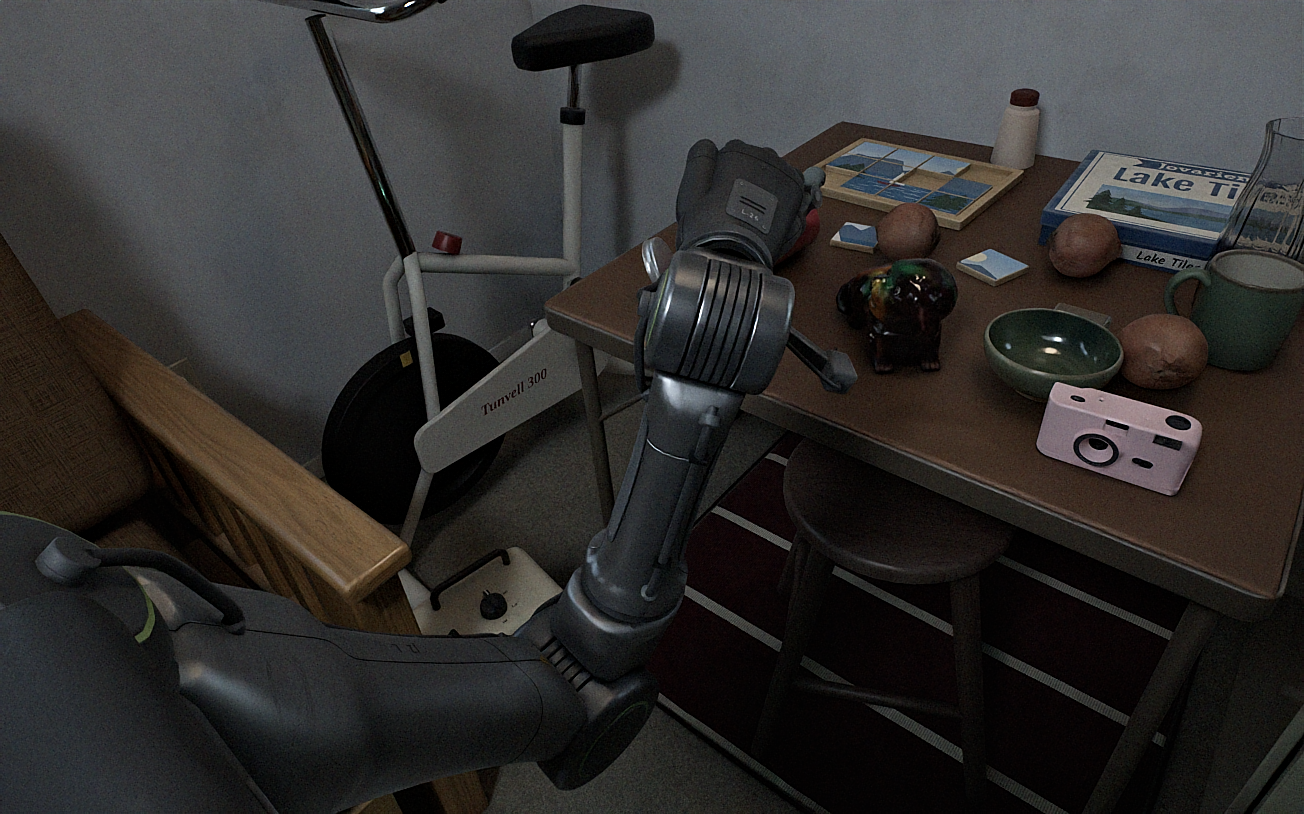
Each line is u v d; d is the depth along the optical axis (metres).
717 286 0.441
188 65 1.336
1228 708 1.214
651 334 0.446
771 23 1.472
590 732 0.549
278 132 1.488
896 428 0.746
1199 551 0.607
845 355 0.531
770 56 1.508
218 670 0.288
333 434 1.344
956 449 0.717
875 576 0.939
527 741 0.497
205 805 0.128
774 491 1.660
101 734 0.137
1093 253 0.888
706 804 1.167
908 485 1.033
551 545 1.596
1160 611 1.361
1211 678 1.266
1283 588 0.578
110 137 1.284
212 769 0.136
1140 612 1.362
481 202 1.917
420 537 1.641
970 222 1.072
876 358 0.815
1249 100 1.077
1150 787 1.132
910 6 1.298
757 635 1.382
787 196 0.577
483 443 1.534
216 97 1.386
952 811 1.127
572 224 1.564
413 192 1.760
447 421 1.446
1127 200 0.983
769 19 1.471
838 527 0.980
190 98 1.355
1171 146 1.162
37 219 1.246
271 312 1.597
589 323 0.941
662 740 1.251
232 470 0.952
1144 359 0.728
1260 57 1.047
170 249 1.411
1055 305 0.894
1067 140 1.248
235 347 1.564
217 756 0.143
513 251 2.052
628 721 0.582
